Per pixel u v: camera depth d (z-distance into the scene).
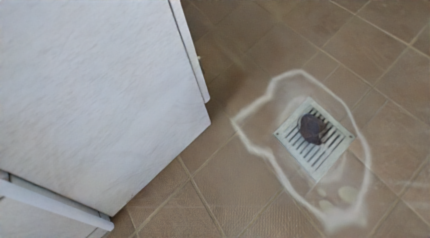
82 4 0.263
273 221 0.450
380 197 0.431
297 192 0.466
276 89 0.591
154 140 0.473
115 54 0.320
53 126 0.318
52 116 0.309
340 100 0.540
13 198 0.312
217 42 0.715
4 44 0.237
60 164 0.358
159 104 0.427
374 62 0.569
